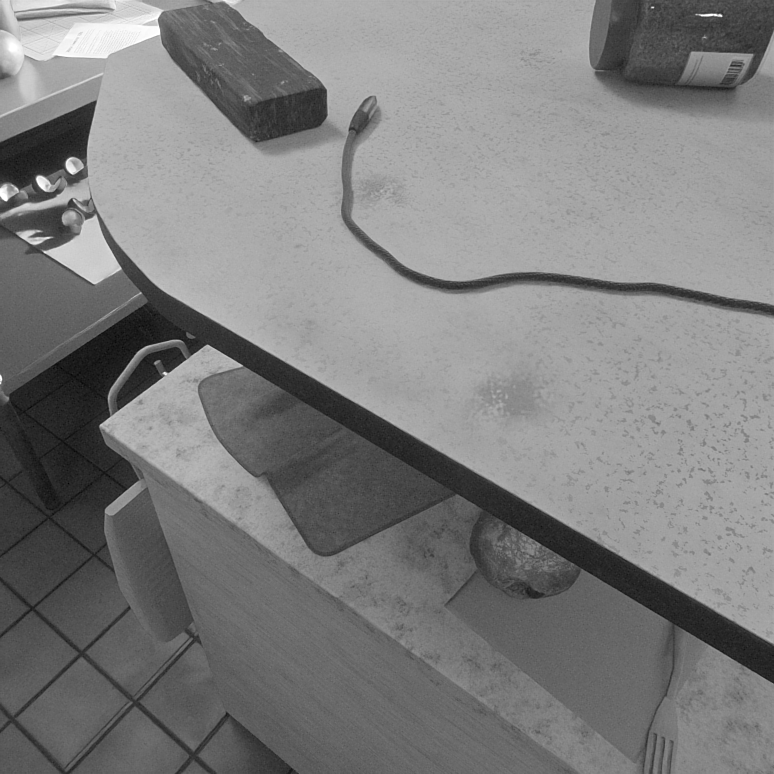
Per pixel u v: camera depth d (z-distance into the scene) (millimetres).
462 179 523
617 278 451
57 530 1663
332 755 1091
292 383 400
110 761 1336
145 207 487
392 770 940
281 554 672
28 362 1439
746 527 329
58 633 1499
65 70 1250
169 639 1101
